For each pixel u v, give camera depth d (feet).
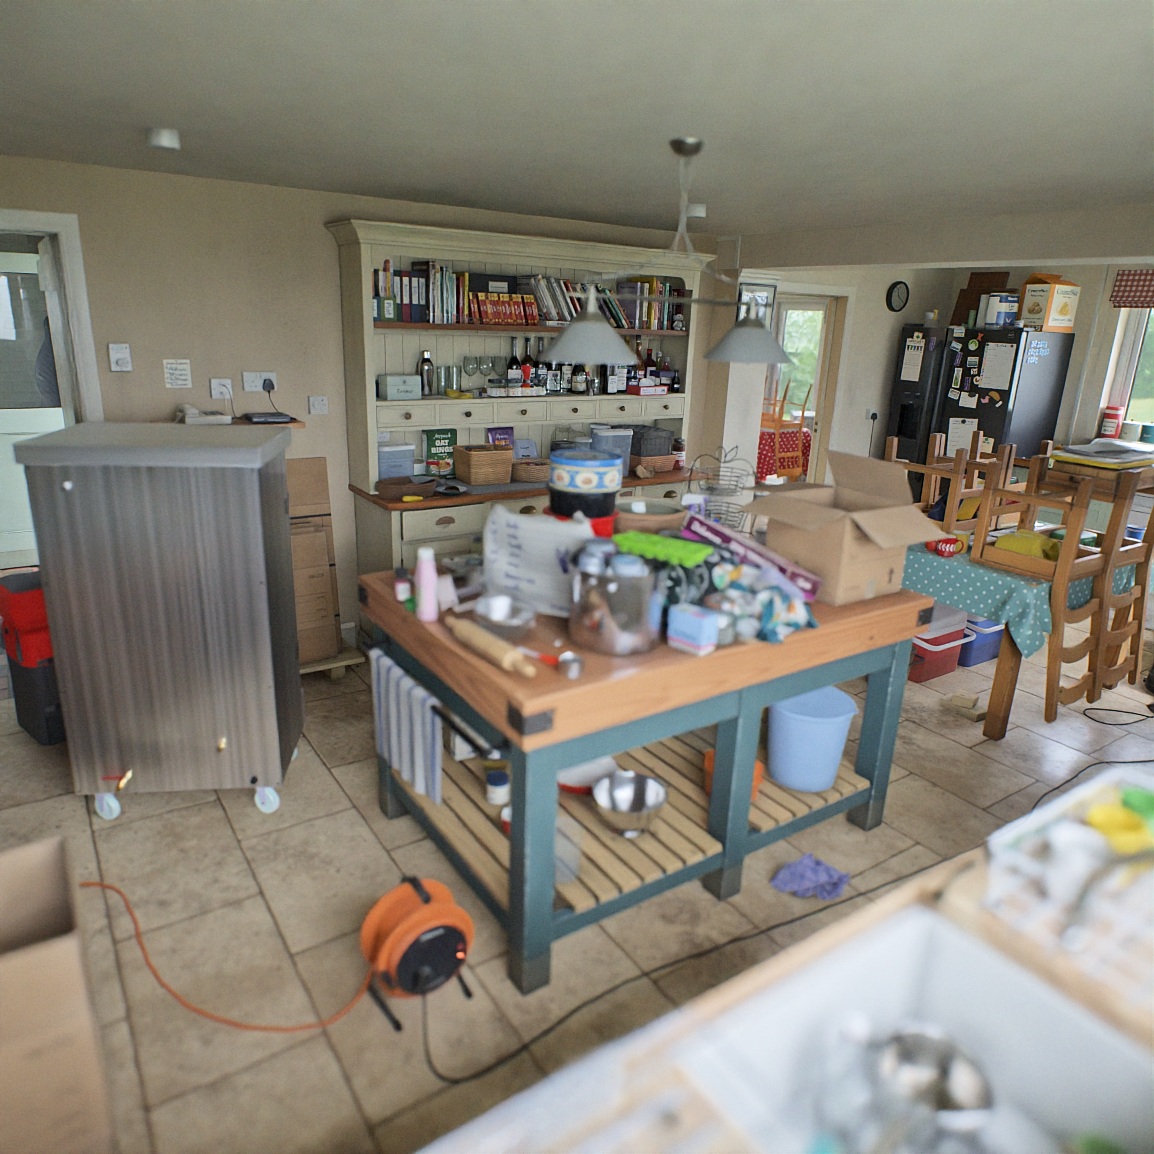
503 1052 6.788
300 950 7.776
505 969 7.644
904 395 20.426
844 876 8.957
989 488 11.986
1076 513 11.051
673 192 11.160
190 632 8.979
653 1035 2.906
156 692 9.129
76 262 10.921
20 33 5.430
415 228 12.186
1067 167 8.429
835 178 9.597
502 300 13.755
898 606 8.840
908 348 20.170
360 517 13.834
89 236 10.973
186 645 9.016
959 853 9.565
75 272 10.946
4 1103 4.683
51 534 8.478
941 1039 4.197
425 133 8.030
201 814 9.764
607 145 8.252
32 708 10.906
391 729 8.386
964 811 10.446
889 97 6.120
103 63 6.055
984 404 18.796
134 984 7.312
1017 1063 4.039
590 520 9.181
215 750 9.427
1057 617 11.445
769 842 8.878
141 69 6.174
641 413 15.685
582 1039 6.938
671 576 7.753
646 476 15.287
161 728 9.261
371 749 11.347
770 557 8.153
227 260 11.961
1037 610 11.437
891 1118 3.937
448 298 13.189
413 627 8.013
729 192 10.964
